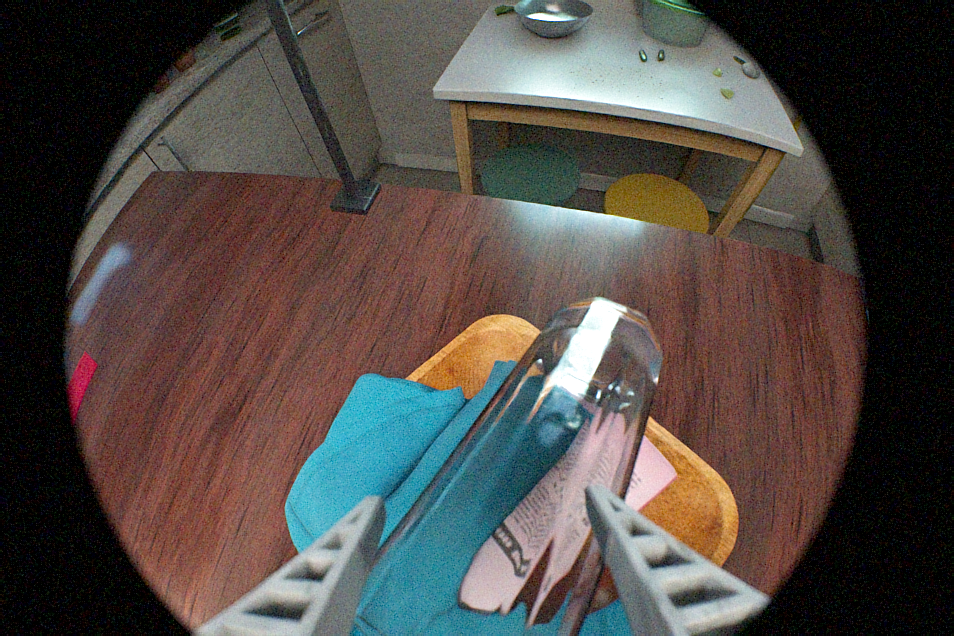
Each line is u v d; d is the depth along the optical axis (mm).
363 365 395
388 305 429
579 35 887
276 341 421
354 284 448
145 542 322
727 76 762
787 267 402
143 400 401
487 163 1089
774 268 403
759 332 368
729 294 393
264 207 537
